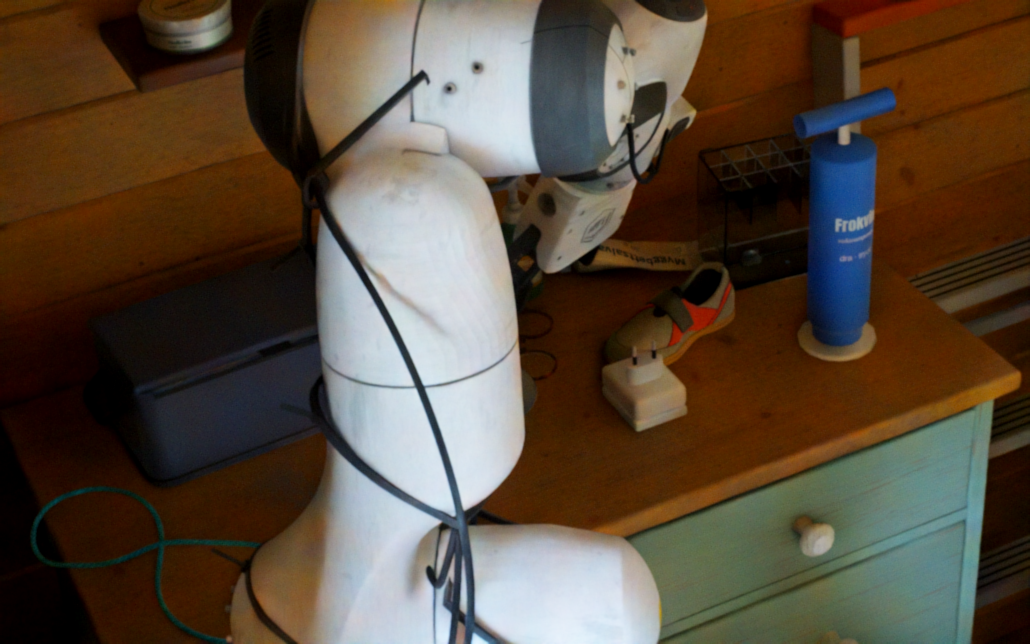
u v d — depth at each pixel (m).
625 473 1.673
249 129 1.779
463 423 1.064
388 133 1.060
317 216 1.859
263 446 1.714
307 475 1.697
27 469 1.728
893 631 1.893
